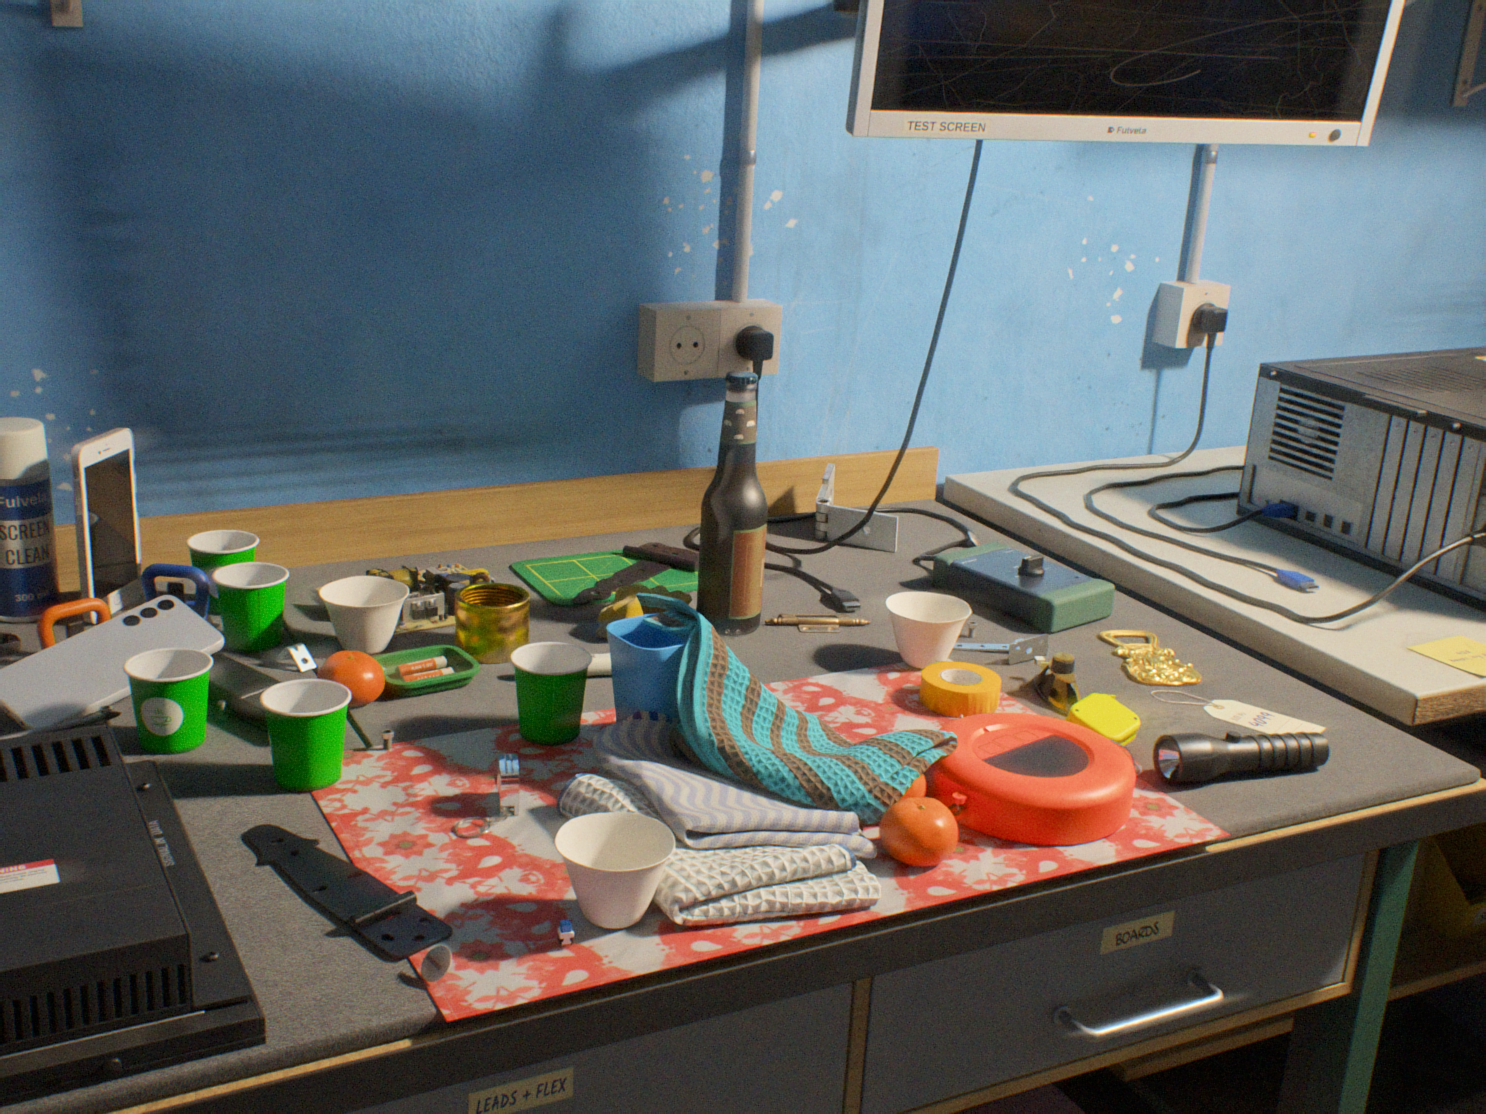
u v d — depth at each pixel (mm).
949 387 1943
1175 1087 2213
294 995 938
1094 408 2055
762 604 1574
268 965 965
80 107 1429
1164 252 2027
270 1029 908
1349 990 1383
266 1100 884
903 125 1349
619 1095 1058
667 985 986
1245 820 1201
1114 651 1497
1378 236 2184
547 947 994
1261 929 1305
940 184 1850
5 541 1414
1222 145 2016
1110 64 1388
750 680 1202
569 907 1038
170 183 1480
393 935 993
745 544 1460
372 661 1310
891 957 1063
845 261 1825
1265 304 2131
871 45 1312
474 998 941
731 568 1465
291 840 1097
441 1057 927
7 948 852
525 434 1714
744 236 1735
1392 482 1673
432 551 1679
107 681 1277
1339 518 1742
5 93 1399
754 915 1028
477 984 954
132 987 908
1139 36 1386
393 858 1085
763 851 1066
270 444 1595
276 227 1534
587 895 1000
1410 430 1647
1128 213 1983
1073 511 1848
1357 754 1319
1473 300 2305
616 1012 974
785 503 1857
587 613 1529
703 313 1717
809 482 1863
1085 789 1146
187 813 1133
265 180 1517
